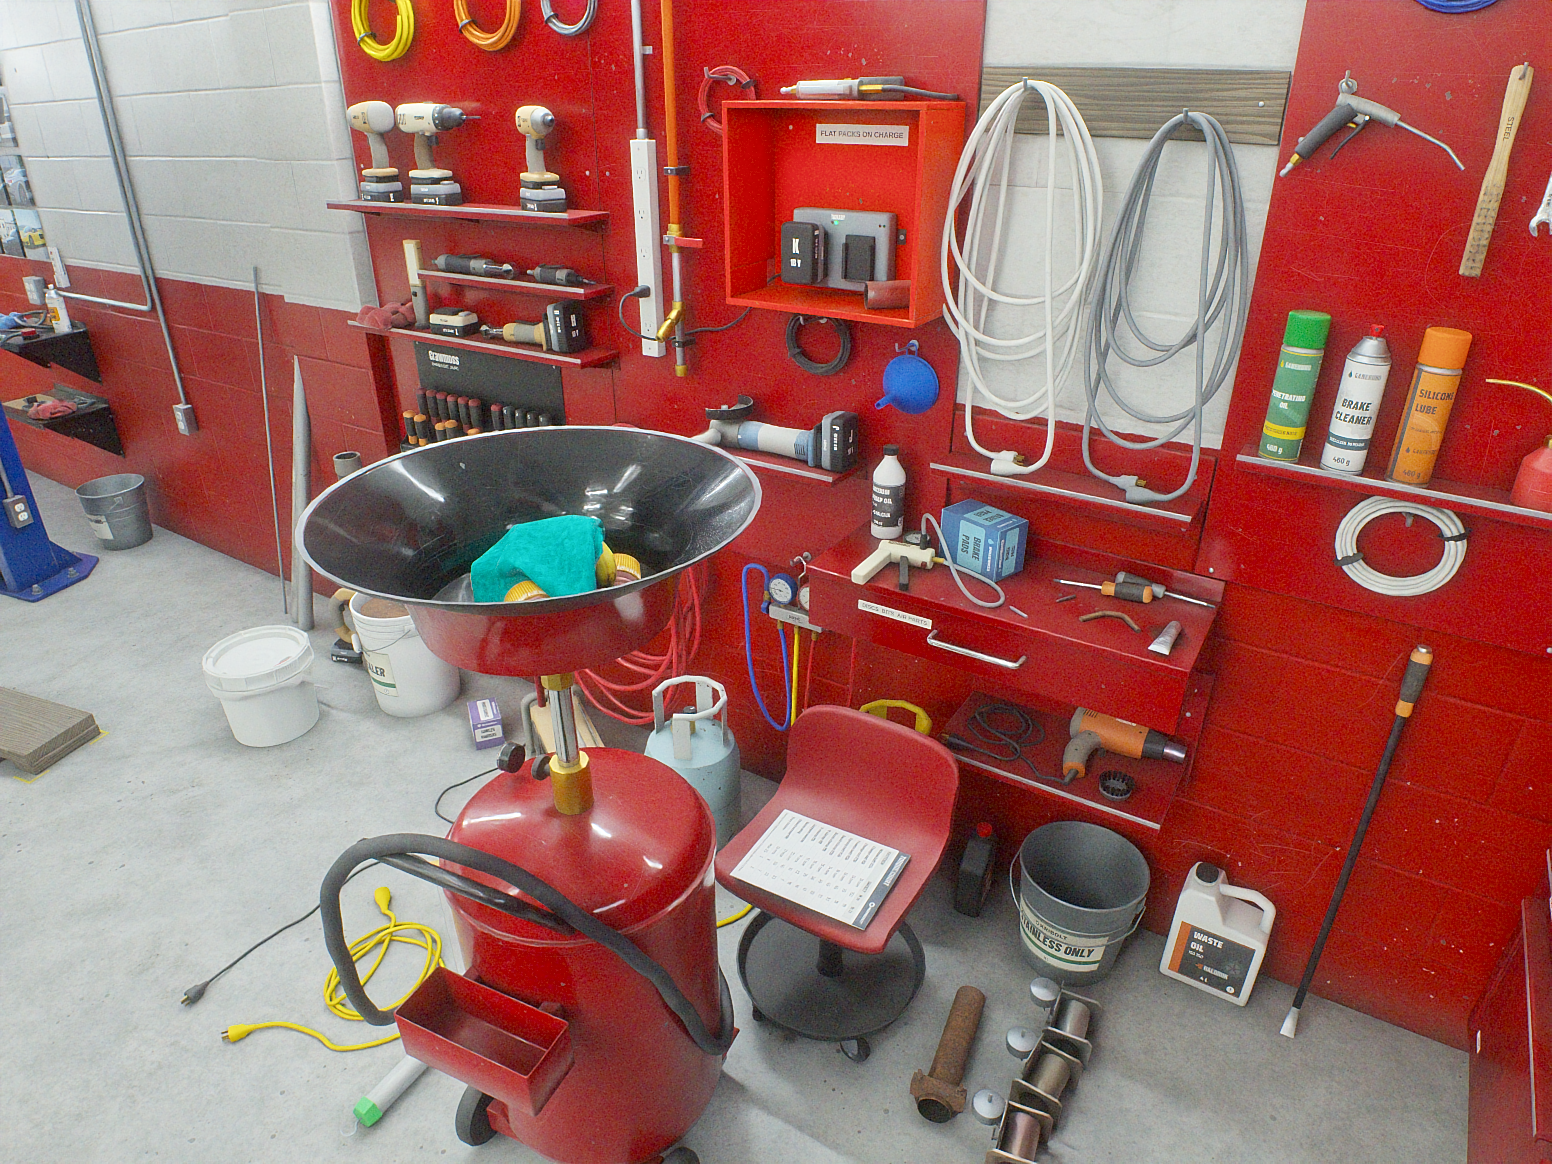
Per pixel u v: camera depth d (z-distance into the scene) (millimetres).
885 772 1949
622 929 1346
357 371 2945
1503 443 1471
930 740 1888
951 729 2081
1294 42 1428
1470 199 1372
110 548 4108
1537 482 1396
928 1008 2053
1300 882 1978
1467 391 1471
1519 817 1687
